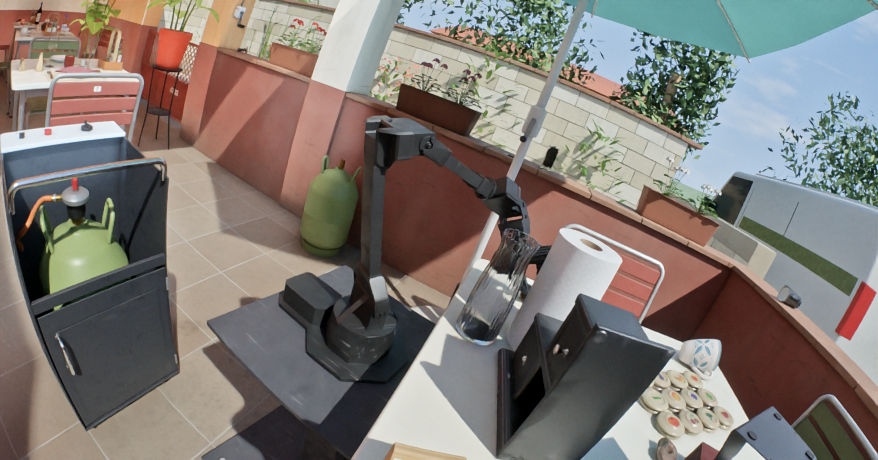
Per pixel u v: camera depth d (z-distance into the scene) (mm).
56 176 336
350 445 442
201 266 1405
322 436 438
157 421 658
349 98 2073
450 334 603
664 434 488
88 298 449
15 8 1184
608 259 558
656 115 5344
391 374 615
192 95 2461
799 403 772
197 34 5132
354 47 1974
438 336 585
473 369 535
